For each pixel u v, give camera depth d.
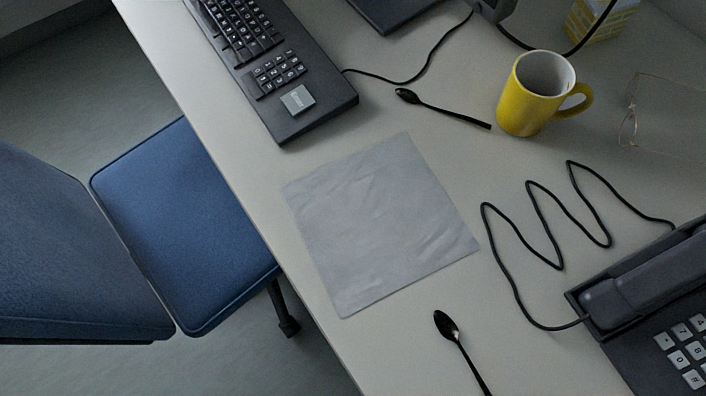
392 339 0.482
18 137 1.495
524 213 0.541
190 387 1.144
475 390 0.458
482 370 0.466
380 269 0.515
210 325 0.775
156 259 0.814
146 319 0.662
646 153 0.572
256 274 0.805
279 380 1.146
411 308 0.496
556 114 0.574
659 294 0.432
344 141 0.593
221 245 0.821
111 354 1.185
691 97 0.608
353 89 0.598
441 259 0.518
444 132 0.594
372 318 0.492
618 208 0.540
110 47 1.660
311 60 0.624
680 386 0.434
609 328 0.443
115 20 1.720
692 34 0.656
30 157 0.723
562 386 0.457
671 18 0.672
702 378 0.431
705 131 0.584
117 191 0.882
